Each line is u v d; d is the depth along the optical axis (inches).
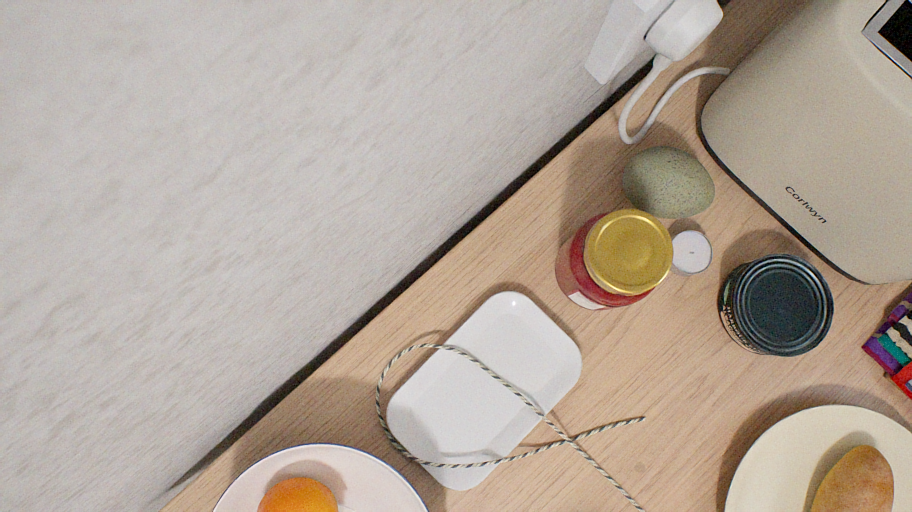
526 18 8.52
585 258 15.21
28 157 3.77
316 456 16.83
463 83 8.81
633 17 11.02
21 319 5.18
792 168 16.29
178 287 7.17
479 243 19.07
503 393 18.18
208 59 4.32
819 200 16.44
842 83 12.96
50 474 9.13
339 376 18.48
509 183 20.12
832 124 13.96
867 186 14.59
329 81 5.89
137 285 6.33
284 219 7.95
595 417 18.29
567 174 19.39
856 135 13.64
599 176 19.38
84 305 5.82
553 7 8.98
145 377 8.86
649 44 12.62
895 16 13.17
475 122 10.99
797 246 19.04
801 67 13.70
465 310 18.76
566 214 19.20
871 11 12.60
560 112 16.46
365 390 18.41
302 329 14.49
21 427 6.96
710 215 19.19
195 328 8.78
